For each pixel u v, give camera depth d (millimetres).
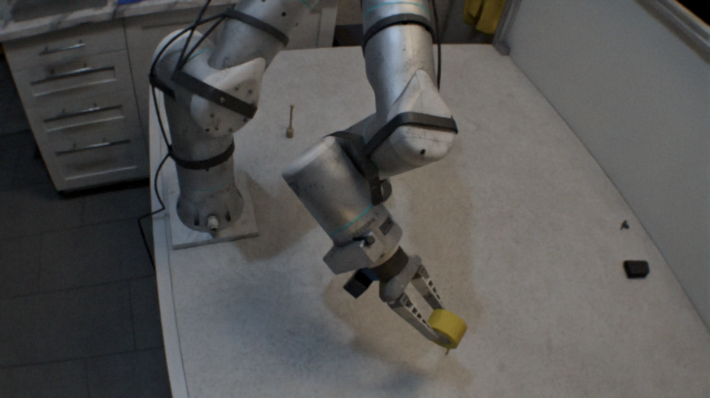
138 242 1811
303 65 1507
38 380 1357
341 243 712
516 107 1530
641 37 1137
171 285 947
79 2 1262
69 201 1881
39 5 1207
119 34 1390
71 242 1752
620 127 1291
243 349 877
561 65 1492
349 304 976
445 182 1246
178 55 738
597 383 911
